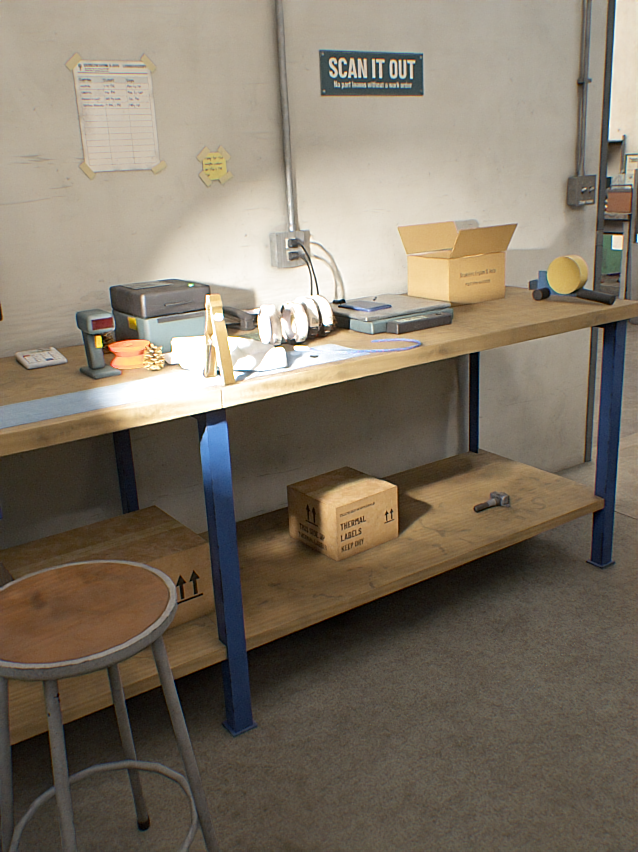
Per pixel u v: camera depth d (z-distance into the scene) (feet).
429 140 9.301
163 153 7.620
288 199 8.376
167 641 6.612
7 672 4.016
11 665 4.015
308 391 9.149
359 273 9.175
